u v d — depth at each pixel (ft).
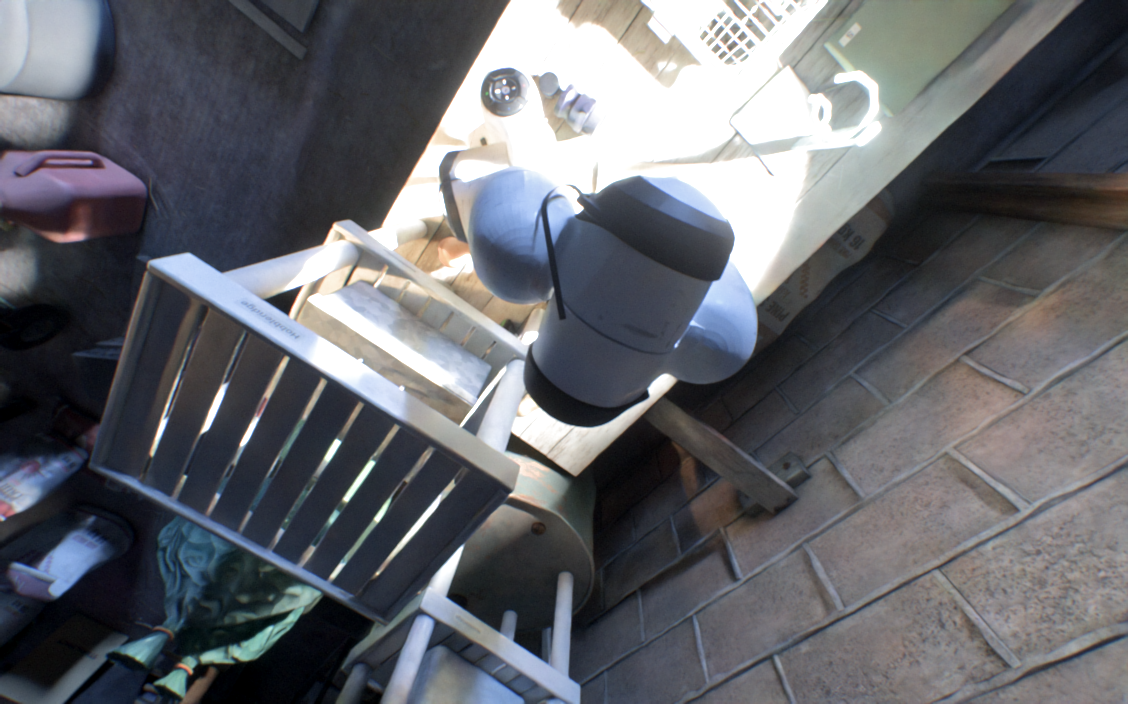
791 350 5.531
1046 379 3.016
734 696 3.424
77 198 5.222
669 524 5.376
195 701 5.922
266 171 5.759
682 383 6.375
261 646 3.850
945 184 4.676
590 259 1.005
